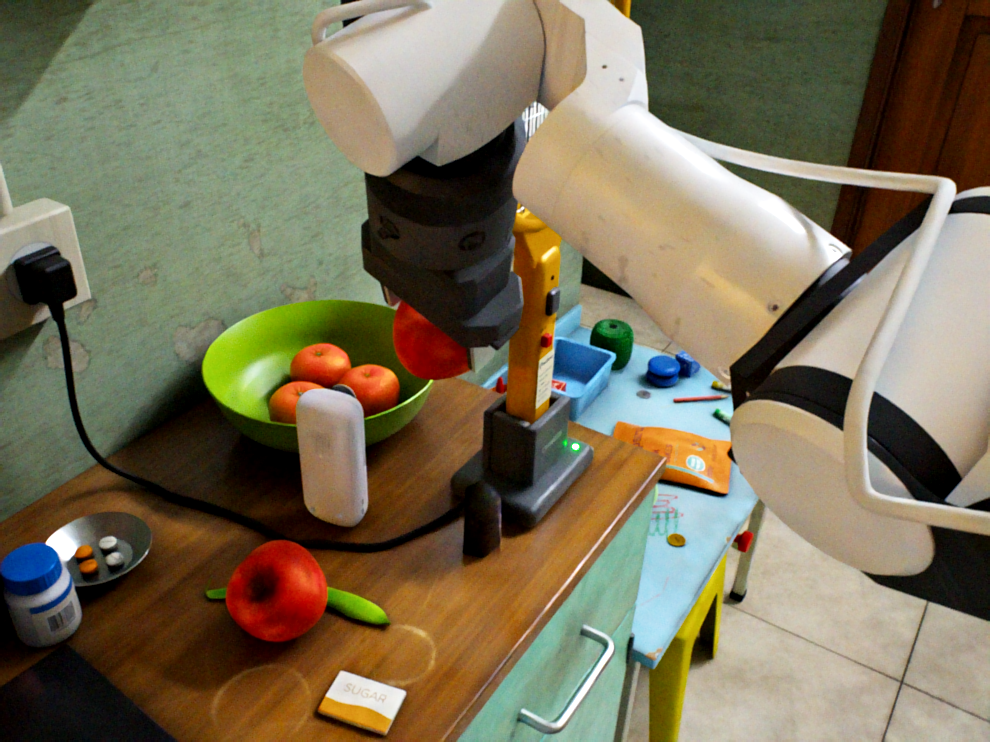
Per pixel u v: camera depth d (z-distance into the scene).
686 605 1.143
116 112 0.763
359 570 0.748
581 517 0.806
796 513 0.324
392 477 0.848
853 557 0.314
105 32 0.731
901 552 0.286
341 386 0.751
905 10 2.043
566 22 0.413
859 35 2.118
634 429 1.424
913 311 0.296
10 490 0.793
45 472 0.818
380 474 0.852
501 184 0.473
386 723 0.621
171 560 0.755
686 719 1.536
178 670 0.662
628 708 1.171
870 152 2.249
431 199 0.465
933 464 0.274
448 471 0.857
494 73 0.419
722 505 1.303
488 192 0.470
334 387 0.755
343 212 1.056
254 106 0.889
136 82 0.770
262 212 0.945
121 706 0.623
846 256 0.357
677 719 1.447
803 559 1.859
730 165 2.431
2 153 0.691
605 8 0.406
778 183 2.380
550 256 0.717
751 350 0.315
